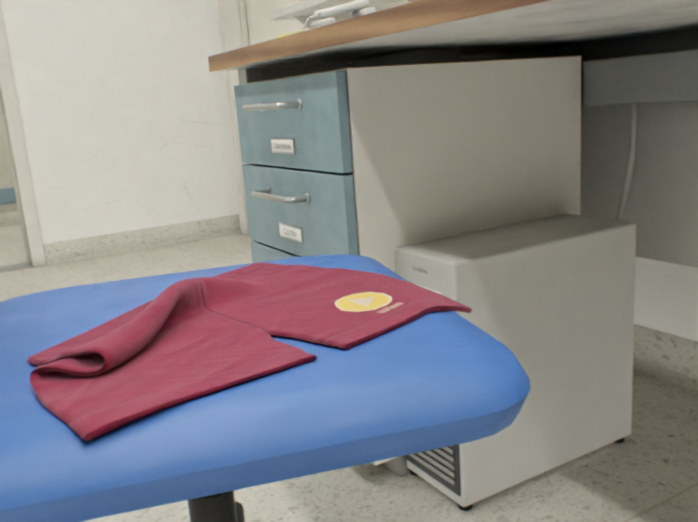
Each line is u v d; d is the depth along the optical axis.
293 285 0.701
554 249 1.104
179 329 0.587
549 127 1.267
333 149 1.082
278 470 0.425
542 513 1.091
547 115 1.260
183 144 3.486
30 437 0.413
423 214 1.156
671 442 1.272
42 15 3.078
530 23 0.869
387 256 1.134
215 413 0.432
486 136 1.197
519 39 1.156
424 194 1.151
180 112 3.452
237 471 0.417
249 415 0.430
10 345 0.587
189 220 3.565
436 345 0.510
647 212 1.370
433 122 1.136
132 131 3.352
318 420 0.429
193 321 0.607
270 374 0.481
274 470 0.425
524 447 1.144
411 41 1.019
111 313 0.669
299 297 0.657
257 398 0.445
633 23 0.996
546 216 1.300
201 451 0.411
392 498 1.162
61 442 0.409
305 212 1.207
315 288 0.681
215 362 0.502
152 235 3.479
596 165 1.457
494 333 1.068
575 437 1.205
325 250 1.166
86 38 3.183
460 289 1.020
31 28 3.065
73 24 3.147
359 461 0.441
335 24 0.964
